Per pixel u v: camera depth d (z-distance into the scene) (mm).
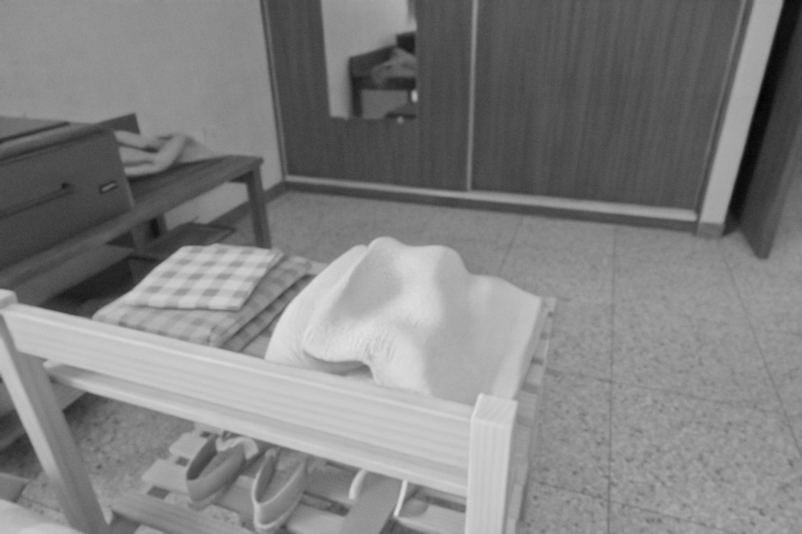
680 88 2076
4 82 1471
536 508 1090
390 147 2566
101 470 1209
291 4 2432
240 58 2400
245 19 2396
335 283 773
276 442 613
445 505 1102
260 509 816
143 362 583
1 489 783
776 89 2053
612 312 1740
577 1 2070
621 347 1569
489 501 477
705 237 2227
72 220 1177
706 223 2202
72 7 1626
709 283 1890
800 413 1310
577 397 1382
